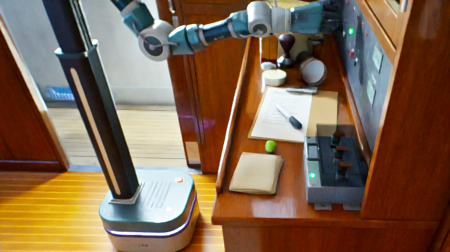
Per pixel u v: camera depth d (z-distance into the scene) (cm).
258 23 101.0
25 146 212.8
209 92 192.9
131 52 265.2
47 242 182.6
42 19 249.1
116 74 275.9
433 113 58.2
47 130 205.6
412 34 49.9
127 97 287.9
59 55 125.1
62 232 188.0
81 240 184.6
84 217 196.6
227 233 76.0
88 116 140.8
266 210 74.6
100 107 139.7
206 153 218.4
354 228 75.8
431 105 57.2
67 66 127.7
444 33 50.0
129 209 167.9
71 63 127.0
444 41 50.7
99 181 219.4
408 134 60.7
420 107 57.4
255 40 149.5
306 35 131.2
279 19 101.7
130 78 278.2
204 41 107.2
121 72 274.9
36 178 218.8
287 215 73.8
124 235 167.8
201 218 200.2
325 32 104.0
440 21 48.9
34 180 217.3
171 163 235.8
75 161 232.6
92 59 131.8
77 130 259.8
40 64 269.6
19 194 207.7
